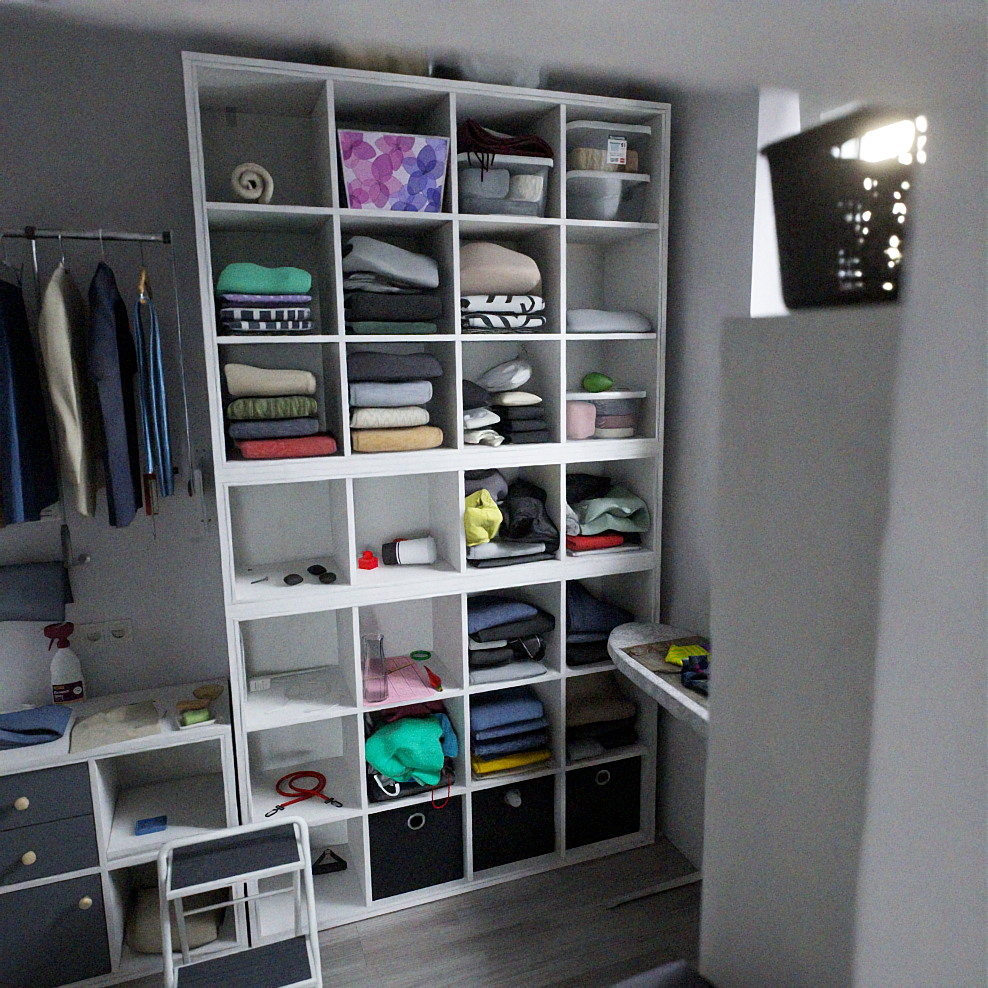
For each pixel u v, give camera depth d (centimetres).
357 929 247.6
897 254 90.1
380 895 255.5
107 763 235.7
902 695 60.9
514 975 228.3
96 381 189.8
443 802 258.2
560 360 245.4
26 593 228.4
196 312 241.7
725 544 116.7
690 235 250.1
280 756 271.7
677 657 229.7
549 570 254.8
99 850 219.9
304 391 224.0
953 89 50.9
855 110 91.2
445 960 234.4
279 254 245.8
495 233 253.5
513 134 263.9
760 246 222.9
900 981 63.2
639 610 279.3
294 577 233.4
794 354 100.0
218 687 249.4
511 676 256.8
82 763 214.8
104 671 248.9
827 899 101.7
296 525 261.1
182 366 217.1
